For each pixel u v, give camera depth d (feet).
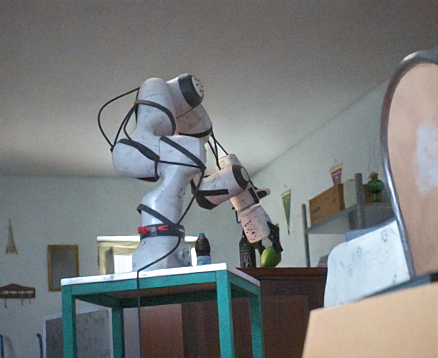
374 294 3.980
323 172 24.636
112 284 7.822
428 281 3.700
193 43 18.785
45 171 27.443
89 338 13.028
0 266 26.790
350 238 7.357
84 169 27.499
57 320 13.575
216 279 7.609
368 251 6.867
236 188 10.210
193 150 8.486
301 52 19.605
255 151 26.761
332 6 17.436
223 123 24.035
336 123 23.974
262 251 10.722
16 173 27.455
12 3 16.433
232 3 17.060
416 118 5.940
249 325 10.169
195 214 29.083
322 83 21.544
